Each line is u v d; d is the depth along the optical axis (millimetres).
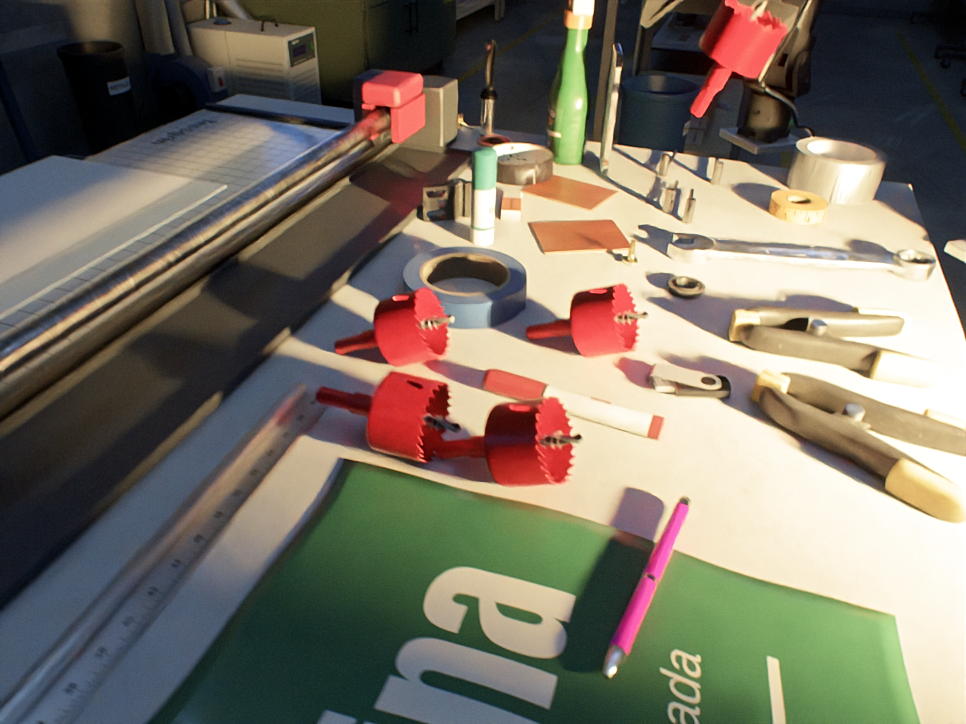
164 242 591
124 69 3175
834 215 870
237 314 644
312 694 362
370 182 903
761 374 554
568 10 902
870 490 493
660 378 578
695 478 497
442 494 476
